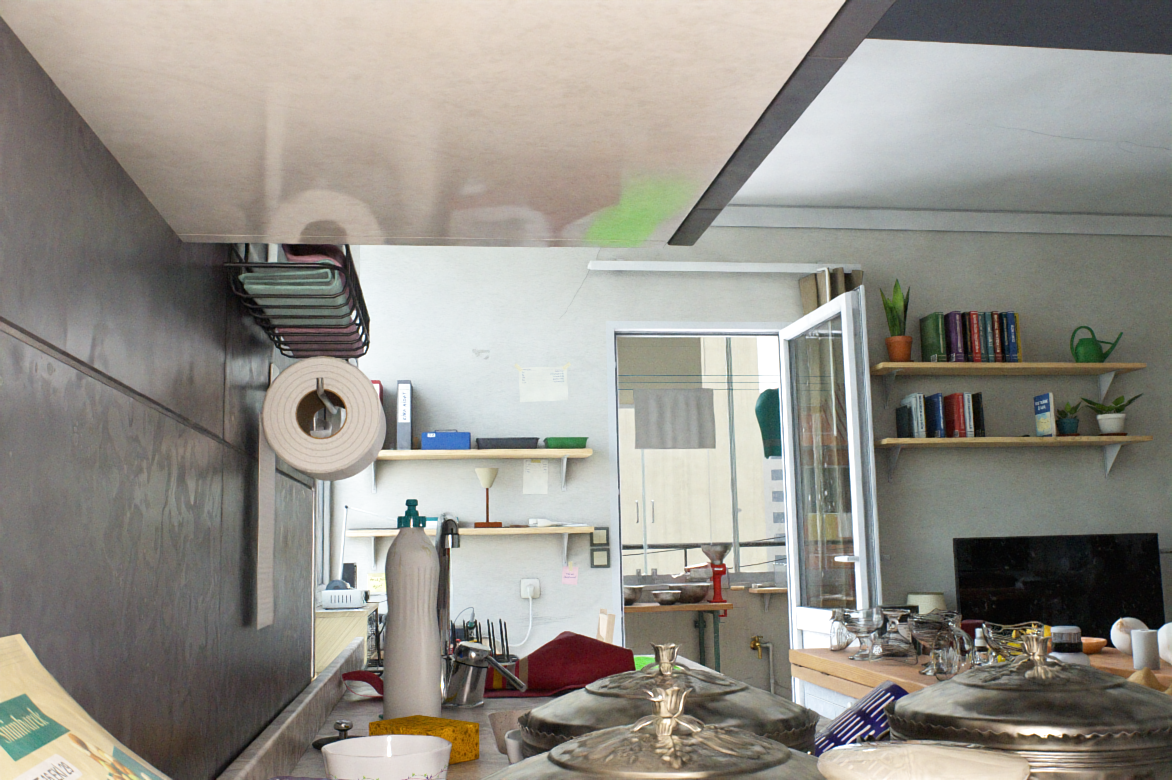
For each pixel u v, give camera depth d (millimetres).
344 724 1163
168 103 476
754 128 525
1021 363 4898
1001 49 3454
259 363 982
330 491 4647
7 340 402
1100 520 5073
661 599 6030
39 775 318
